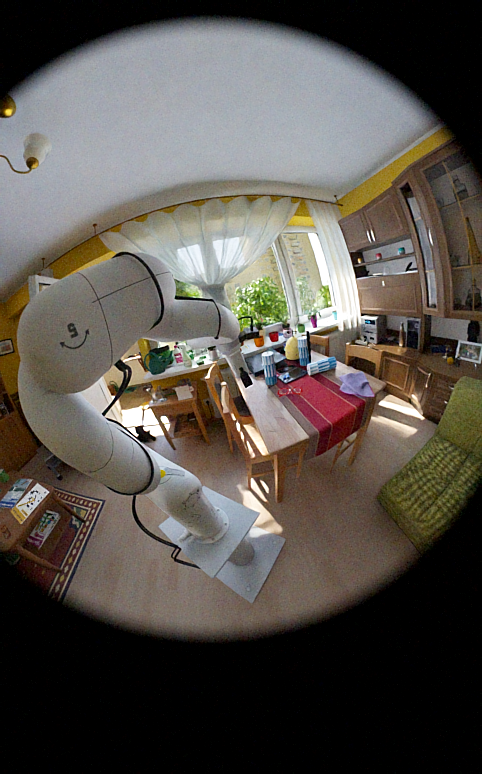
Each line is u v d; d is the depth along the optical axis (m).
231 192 1.381
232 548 0.160
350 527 0.256
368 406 0.484
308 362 1.072
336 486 0.547
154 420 2.060
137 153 0.600
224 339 0.390
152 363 1.509
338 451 0.631
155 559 0.308
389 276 0.925
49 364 0.066
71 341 0.080
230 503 0.305
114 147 0.478
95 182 0.690
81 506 0.575
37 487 0.371
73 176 0.527
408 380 0.748
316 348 1.725
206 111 0.387
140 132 0.442
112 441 0.136
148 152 0.624
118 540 0.388
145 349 1.705
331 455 0.814
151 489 0.146
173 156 0.730
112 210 1.124
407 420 0.602
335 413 0.529
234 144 0.685
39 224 0.711
